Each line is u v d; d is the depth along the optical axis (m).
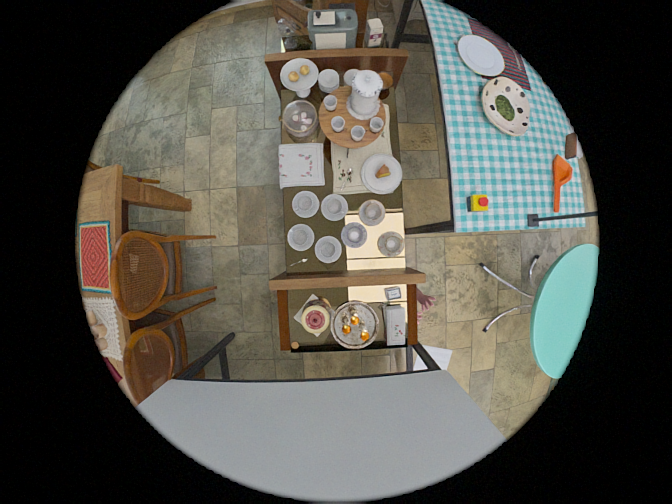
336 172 1.272
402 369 1.783
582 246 1.074
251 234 1.784
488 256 1.783
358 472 0.554
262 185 1.785
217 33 1.784
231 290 1.784
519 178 0.965
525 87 0.962
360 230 1.232
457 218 0.965
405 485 0.483
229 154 1.783
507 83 0.924
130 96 1.784
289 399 0.921
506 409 1.784
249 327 1.783
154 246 1.156
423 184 1.784
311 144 1.265
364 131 1.024
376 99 0.978
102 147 1.784
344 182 1.267
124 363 0.850
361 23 1.569
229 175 1.783
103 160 1.784
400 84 1.784
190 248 1.784
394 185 1.268
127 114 1.785
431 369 1.093
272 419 0.798
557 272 1.073
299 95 1.269
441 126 1.783
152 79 1.785
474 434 0.629
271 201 1.783
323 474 0.553
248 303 1.784
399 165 1.264
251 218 1.784
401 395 0.899
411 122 1.785
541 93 0.965
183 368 1.371
